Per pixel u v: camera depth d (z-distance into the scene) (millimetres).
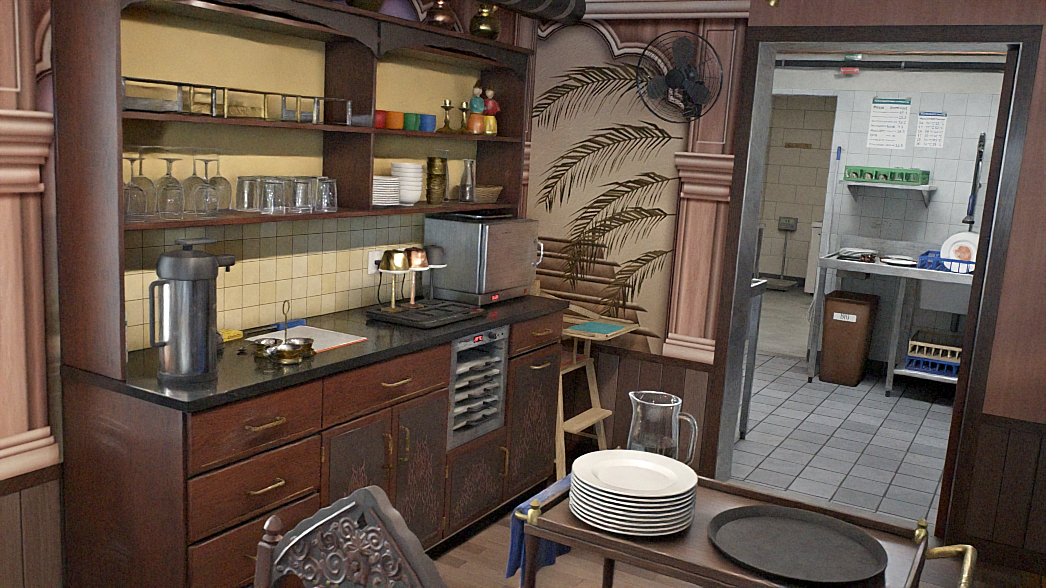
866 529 1989
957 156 6445
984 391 3627
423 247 3477
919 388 6520
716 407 4196
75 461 2471
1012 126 3465
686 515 1892
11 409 2371
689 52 4059
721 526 1944
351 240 3389
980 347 3614
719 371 4167
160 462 2291
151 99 2511
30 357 2396
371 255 3489
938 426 5596
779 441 5101
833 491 4383
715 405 4197
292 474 2574
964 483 3706
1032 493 3592
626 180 4285
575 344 4207
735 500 2108
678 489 1869
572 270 4487
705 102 4051
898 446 5146
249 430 2404
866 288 6862
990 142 6332
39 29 2293
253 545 2479
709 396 4211
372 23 2982
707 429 4231
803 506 2062
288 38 2976
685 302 4214
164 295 2307
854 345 6375
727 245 4076
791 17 3823
